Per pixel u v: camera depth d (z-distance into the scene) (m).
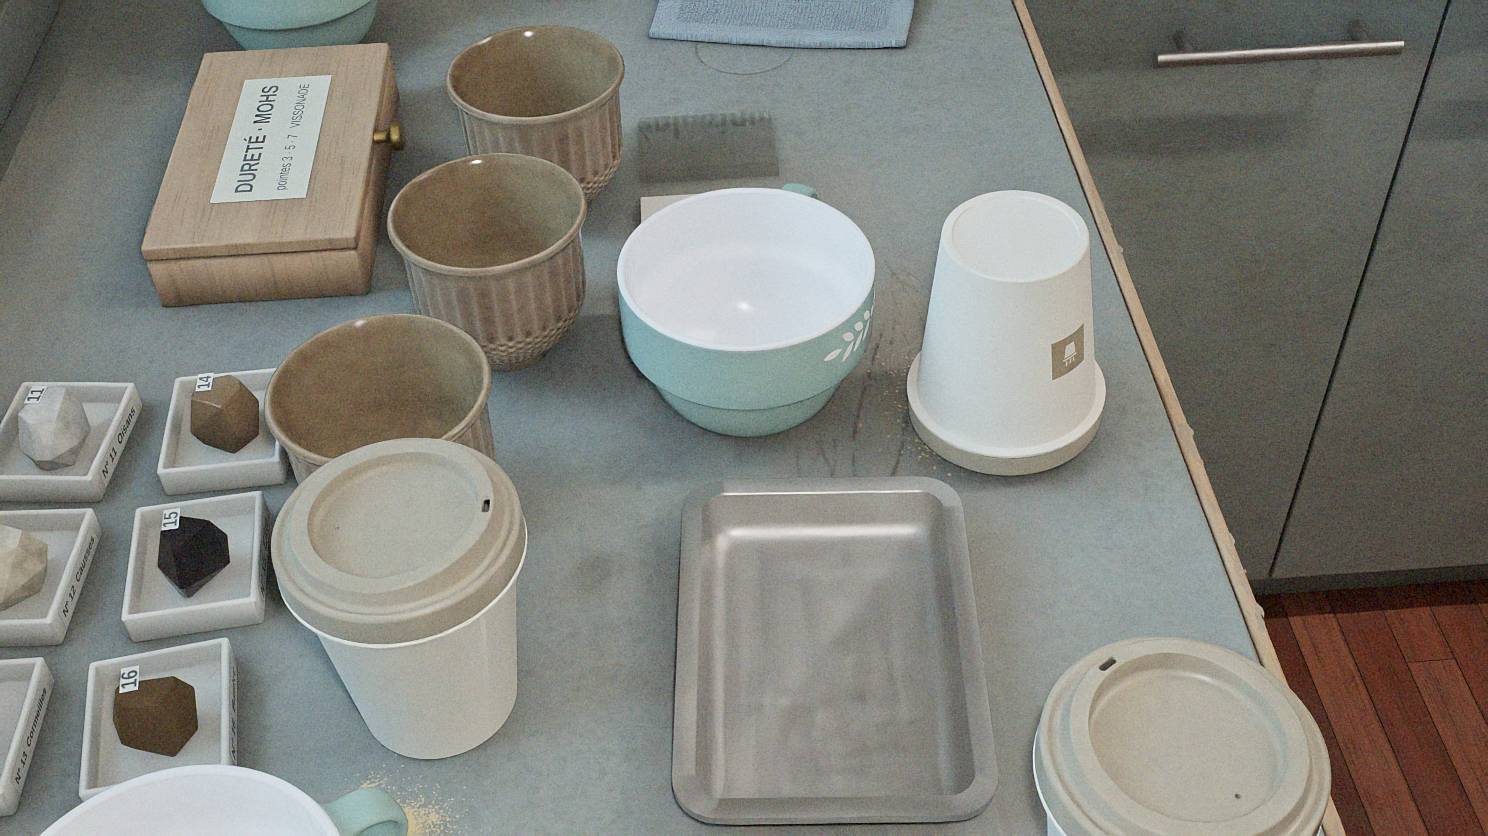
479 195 0.803
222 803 0.556
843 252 0.768
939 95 0.976
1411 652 1.778
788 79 0.993
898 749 0.634
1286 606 1.829
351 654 0.582
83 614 0.697
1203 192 1.358
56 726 0.655
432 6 1.067
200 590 0.700
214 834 0.563
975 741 0.610
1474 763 1.673
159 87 1.002
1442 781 1.659
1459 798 1.644
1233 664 0.525
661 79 0.996
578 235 0.768
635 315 0.712
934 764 0.629
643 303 0.767
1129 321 0.822
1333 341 1.489
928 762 0.629
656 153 0.938
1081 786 0.498
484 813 0.621
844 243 0.763
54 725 0.655
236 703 0.657
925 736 0.638
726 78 0.995
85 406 0.787
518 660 0.674
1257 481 1.615
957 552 0.678
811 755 0.633
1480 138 1.339
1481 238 1.415
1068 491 0.736
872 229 0.881
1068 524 0.722
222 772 0.543
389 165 0.935
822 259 0.783
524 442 0.767
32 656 0.681
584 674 0.668
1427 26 1.260
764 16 1.040
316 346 0.696
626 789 0.627
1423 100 1.309
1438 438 1.590
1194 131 1.314
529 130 0.823
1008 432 0.720
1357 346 1.495
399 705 0.605
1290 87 1.291
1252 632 0.677
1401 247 1.416
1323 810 0.493
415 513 0.593
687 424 0.774
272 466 0.742
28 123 0.976
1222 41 1.256
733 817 0.588
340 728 0.651
